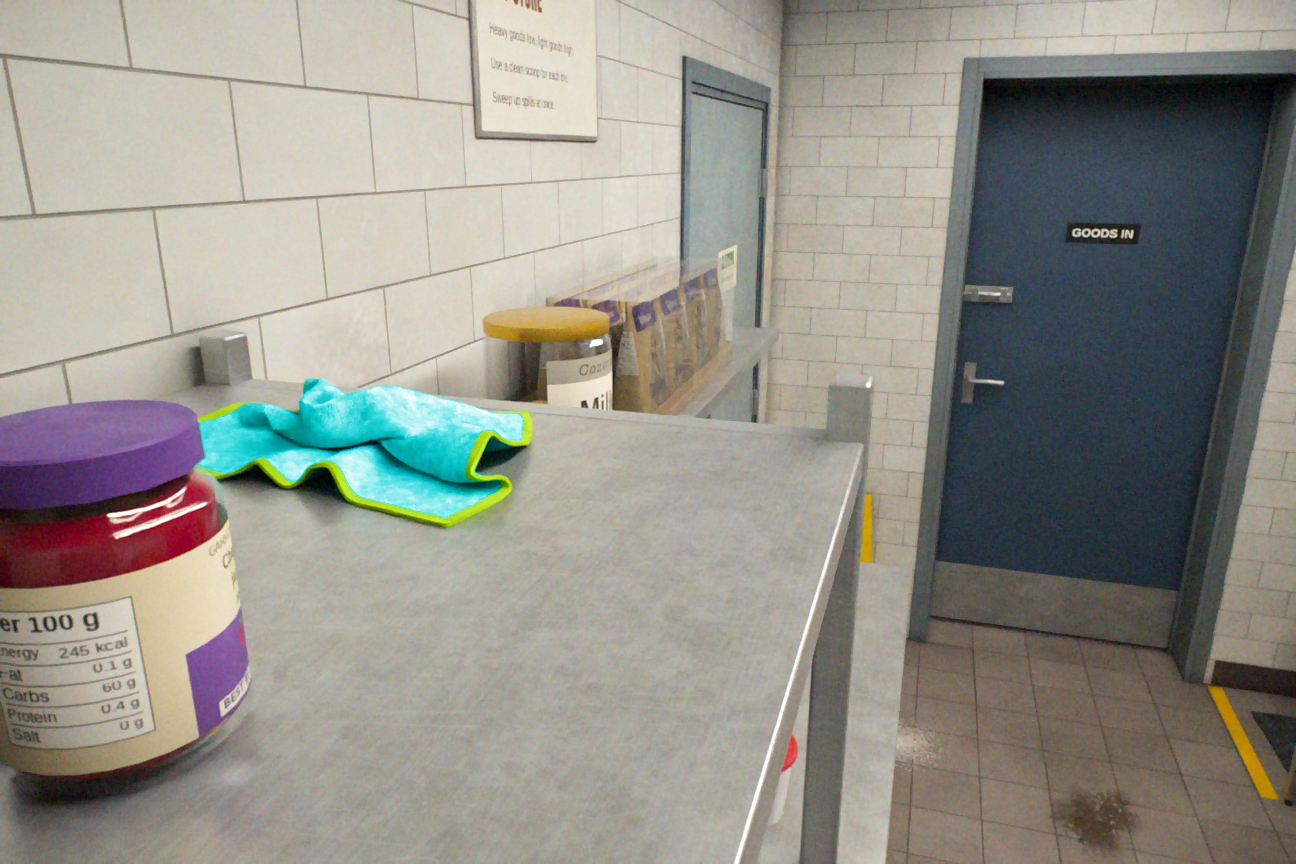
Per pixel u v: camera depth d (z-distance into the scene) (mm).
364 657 344
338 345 940
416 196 1054
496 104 1204
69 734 255
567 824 258
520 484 524
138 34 678
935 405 3325
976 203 3291
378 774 279
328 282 915
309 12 853
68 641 247
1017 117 3175
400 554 432
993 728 3060
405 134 1021
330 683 327
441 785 274
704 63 2163
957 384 3490
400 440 533
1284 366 2964
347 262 942
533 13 1284
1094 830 2599
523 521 471
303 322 885
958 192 3101
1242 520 3132
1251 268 3029
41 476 238
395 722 304
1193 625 3281
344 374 954
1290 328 2929
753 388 3217
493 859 246
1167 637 3523
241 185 790
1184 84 3003
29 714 253
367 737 297
